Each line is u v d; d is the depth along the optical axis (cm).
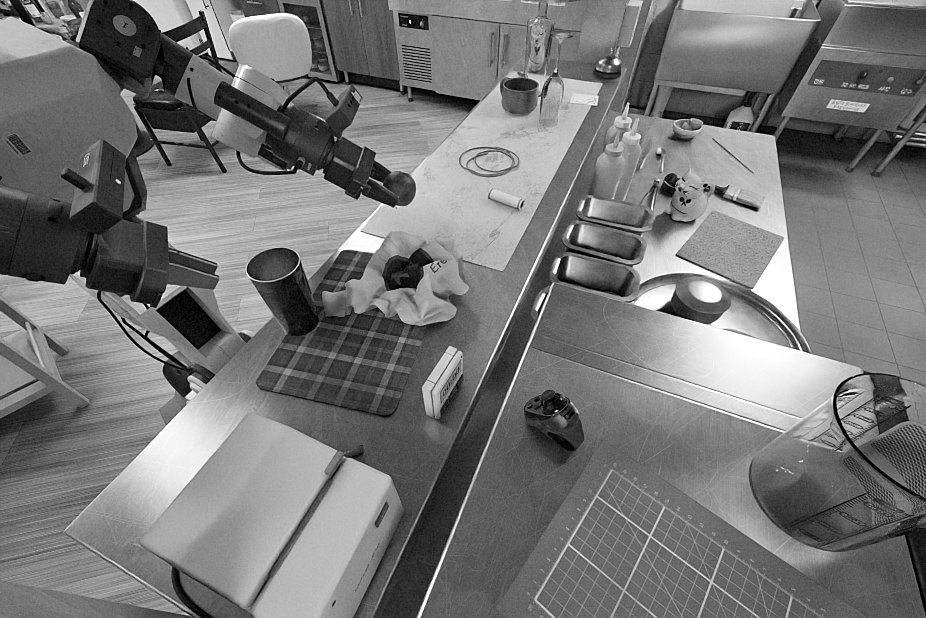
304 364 63.0
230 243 239.3
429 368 62.8
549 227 85.6
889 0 227.9
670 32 268.2
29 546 137.0
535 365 46.4
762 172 126.8
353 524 37.5
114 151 45.2
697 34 263.0
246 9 378.6
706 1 289.5
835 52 244.3
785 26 245.0
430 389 51.9
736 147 137.2
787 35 247.3
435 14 304.9
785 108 271.5
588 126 115.7
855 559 33.8
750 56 260.3
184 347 98.1
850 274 218.3
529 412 39.5
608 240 94.4
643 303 91.1
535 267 78.3
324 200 267.5
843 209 256.2
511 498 37.0
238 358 64.3
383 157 303.6
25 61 59.2
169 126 274.0
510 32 293.5
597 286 89.9
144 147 310.9
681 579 32.7
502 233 84.0
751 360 46.6
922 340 189.6
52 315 203.6
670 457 39.4
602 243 95.6
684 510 36.1
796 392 43.9
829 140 314.0
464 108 358.4
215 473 39.9
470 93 335.8
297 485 39.0
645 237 106.7
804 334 192.3
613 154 99.6
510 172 99.5
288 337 66.5
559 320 50.7
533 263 78.3
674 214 110.6
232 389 60.7
